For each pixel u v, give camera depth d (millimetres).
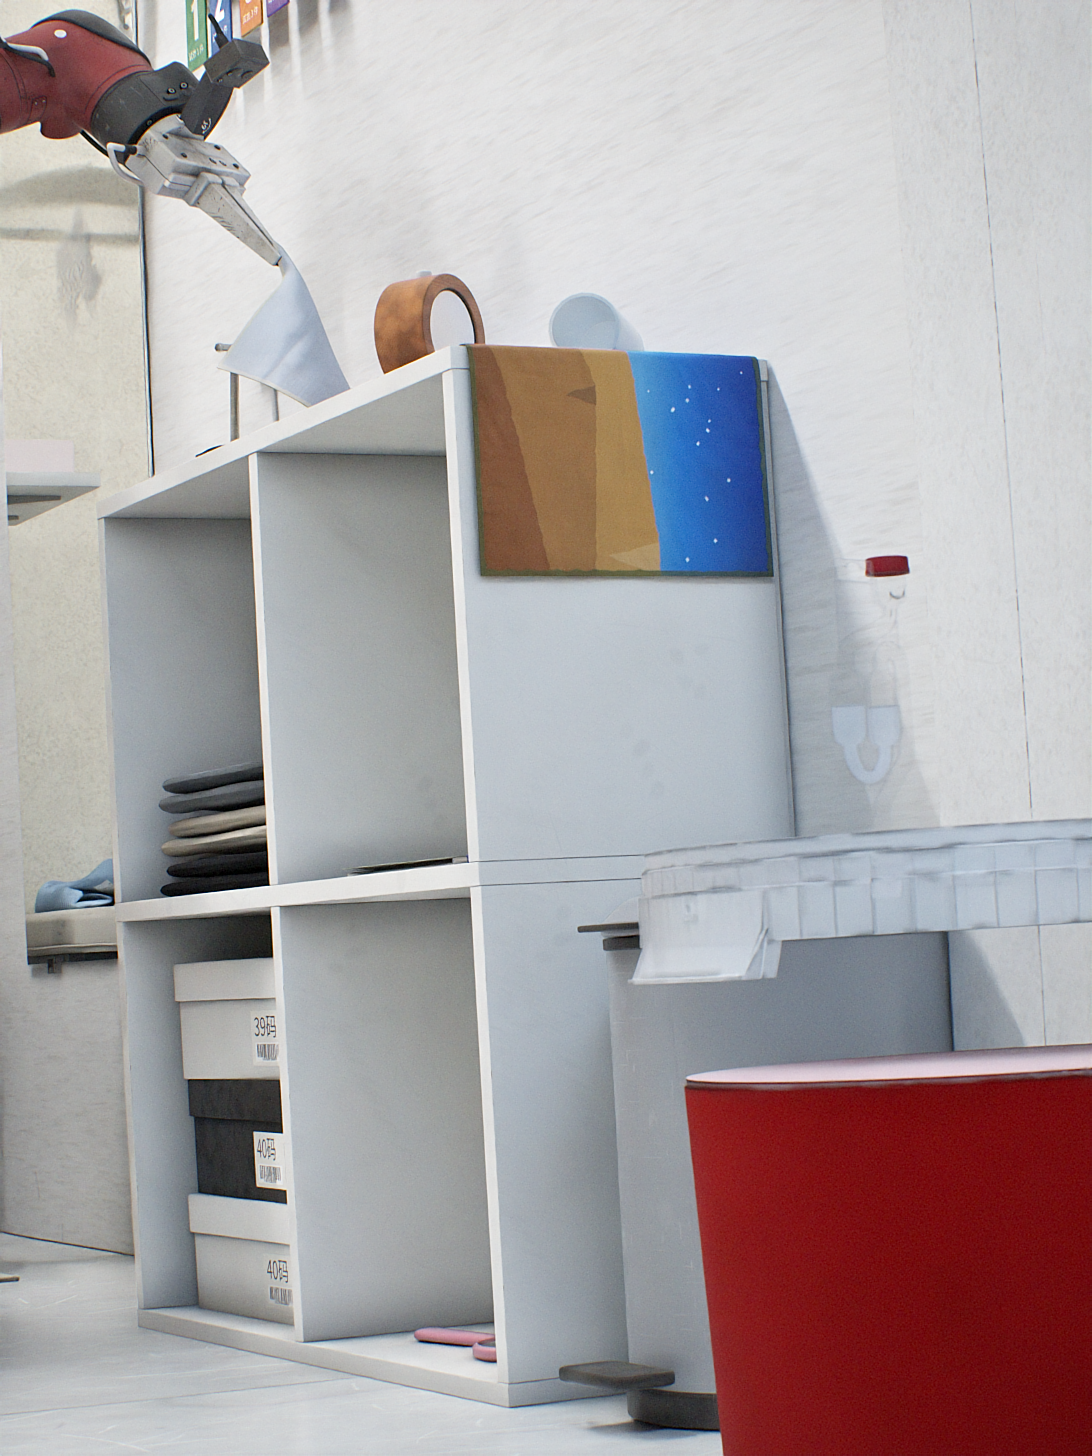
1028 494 2195
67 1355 2857
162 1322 3013
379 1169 2766
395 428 2687
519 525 2439
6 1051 4287
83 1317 3181
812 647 2514
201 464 2874
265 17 3443
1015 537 2210
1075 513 2147
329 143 3300
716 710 2511
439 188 3075
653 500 2494
